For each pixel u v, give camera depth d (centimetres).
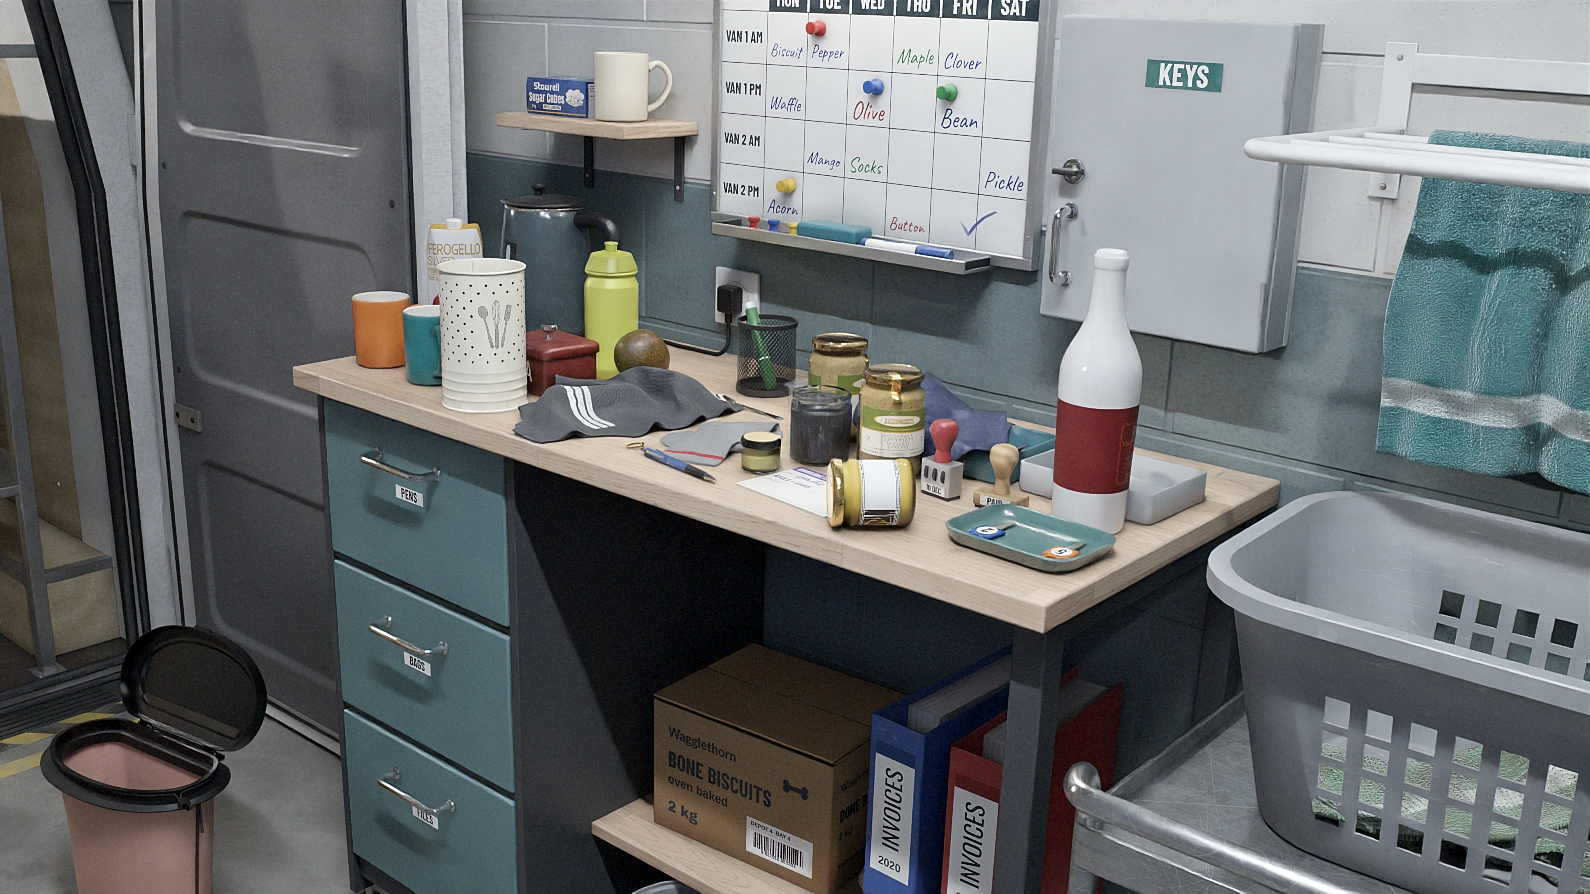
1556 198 131.8
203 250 271.0
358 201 235.4
